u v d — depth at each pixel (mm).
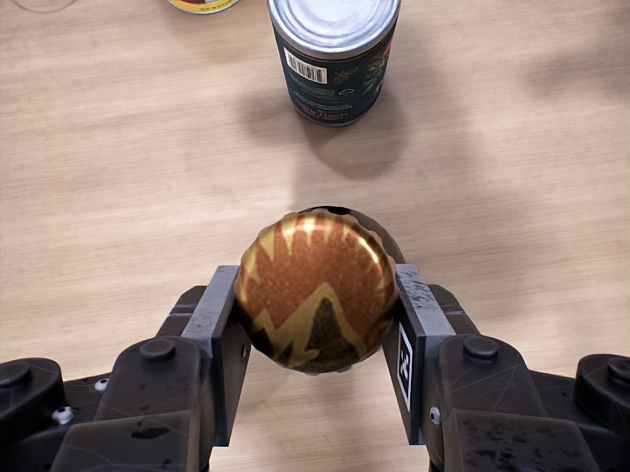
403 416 90
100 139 335
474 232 318
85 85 339
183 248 325
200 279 322
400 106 328
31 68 342
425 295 94
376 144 326
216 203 327
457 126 325
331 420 310
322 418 310
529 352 309
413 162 324
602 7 330
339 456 307
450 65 330
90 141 335
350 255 88
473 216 319
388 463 306
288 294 88
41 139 336
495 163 322
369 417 309
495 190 320
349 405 310
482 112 326
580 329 309
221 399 82
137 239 327
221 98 334
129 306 322
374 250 88
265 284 88
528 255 315
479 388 63
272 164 328
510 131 324
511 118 324
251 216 325
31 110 339
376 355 313
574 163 320
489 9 333
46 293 326
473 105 326
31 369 68
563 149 321
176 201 328
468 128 325
